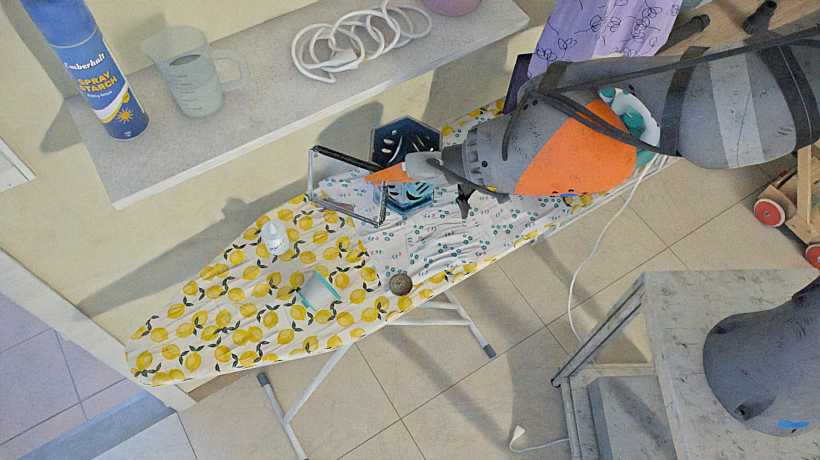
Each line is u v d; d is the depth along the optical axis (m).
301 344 1.043
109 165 0.743
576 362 1.671
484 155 0.730
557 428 1.864
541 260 2.157
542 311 2.058
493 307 2.060
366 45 0.861
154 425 1.831
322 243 1.144
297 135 1.129
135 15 0.759
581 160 0.681
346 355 1.959
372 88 0.822
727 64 0.590
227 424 1.839
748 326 1.055
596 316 2.055
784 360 0.952
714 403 1.089
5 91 0.742
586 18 0.949
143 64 0.822
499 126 0.732
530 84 0.722
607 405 1.656
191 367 1.017
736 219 2.270
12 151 0.805
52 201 0.921
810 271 1.231
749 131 0.585
